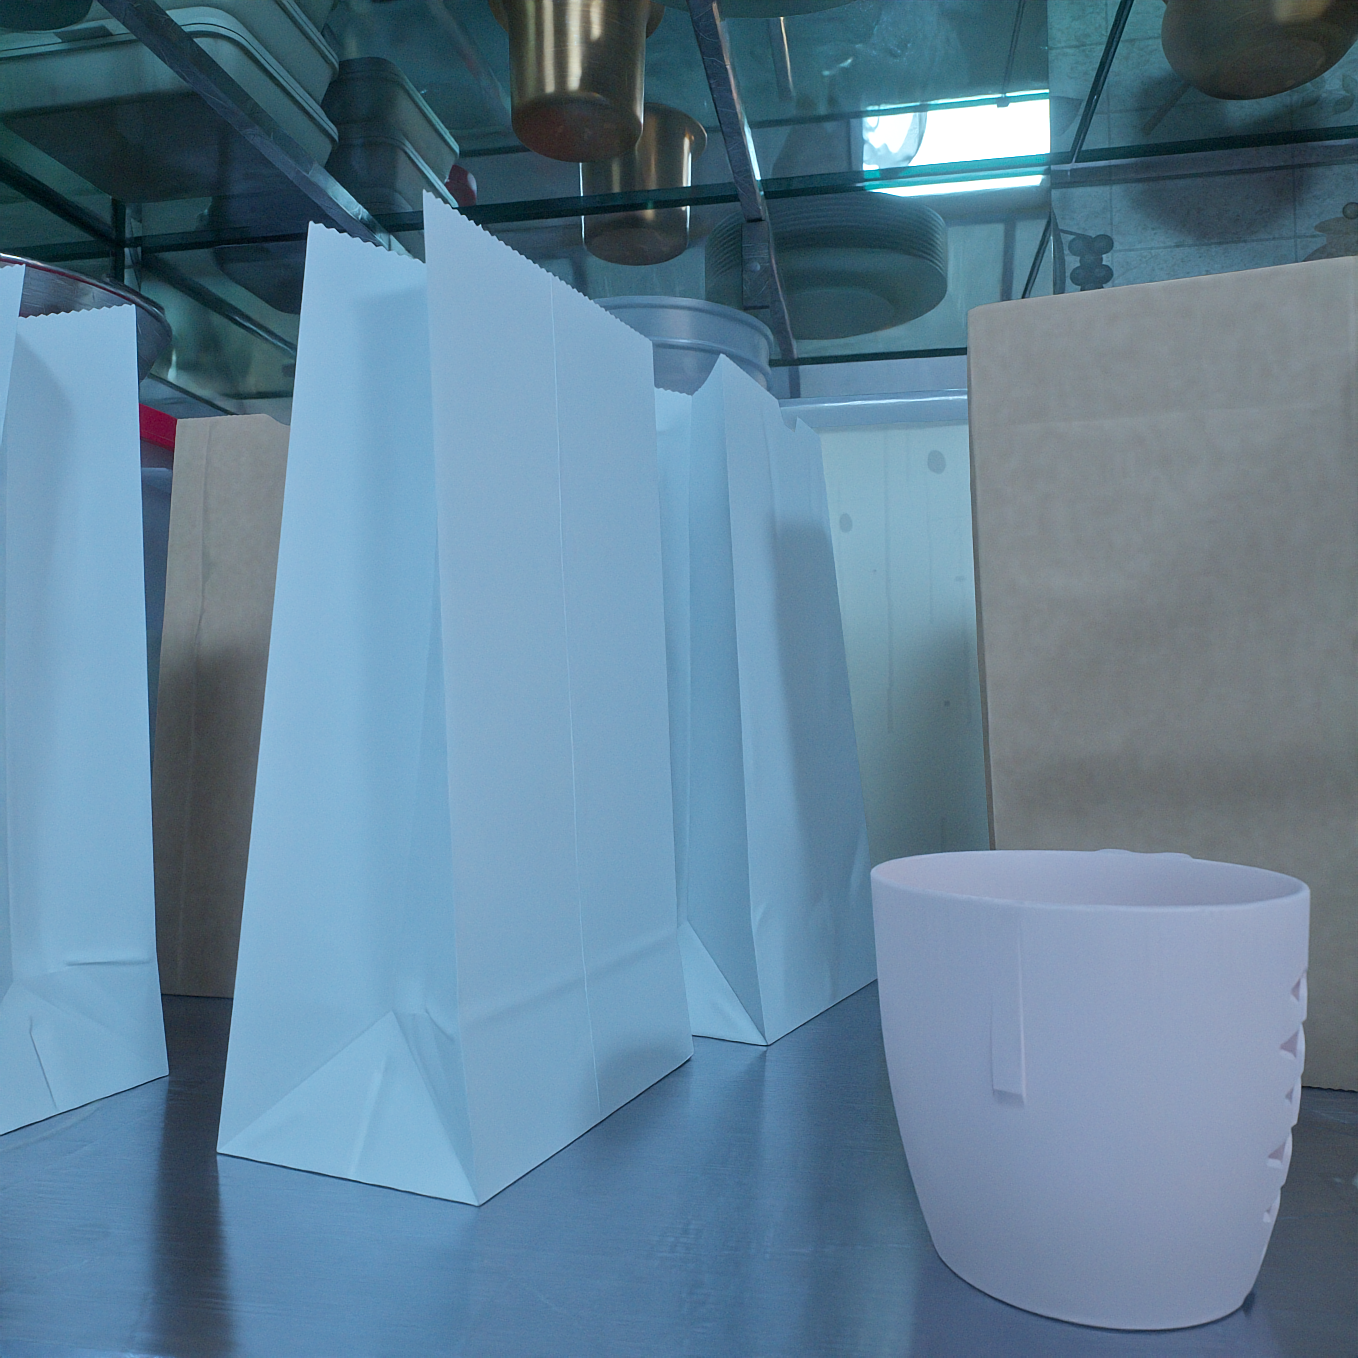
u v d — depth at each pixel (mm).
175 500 490
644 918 358
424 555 311
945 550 544
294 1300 219
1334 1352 199
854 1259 234
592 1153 293
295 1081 295
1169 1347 201
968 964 211
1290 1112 210
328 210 860
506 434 305
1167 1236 201
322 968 298
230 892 463
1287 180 825
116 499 355
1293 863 339
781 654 437
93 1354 202
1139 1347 201
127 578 355
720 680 415
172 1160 290
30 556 349
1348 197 817
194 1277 228
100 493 354
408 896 300
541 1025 296
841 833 476
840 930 460
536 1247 240
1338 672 331
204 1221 254
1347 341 326
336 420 302
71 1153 295
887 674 548
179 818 472
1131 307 345
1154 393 344
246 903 294
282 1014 296
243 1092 295
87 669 352
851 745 501
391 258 310
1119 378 346
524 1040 288
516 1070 283
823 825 459
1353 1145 295
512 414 309
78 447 353
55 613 349
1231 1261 206
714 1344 203
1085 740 354
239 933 460
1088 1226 203
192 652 478
